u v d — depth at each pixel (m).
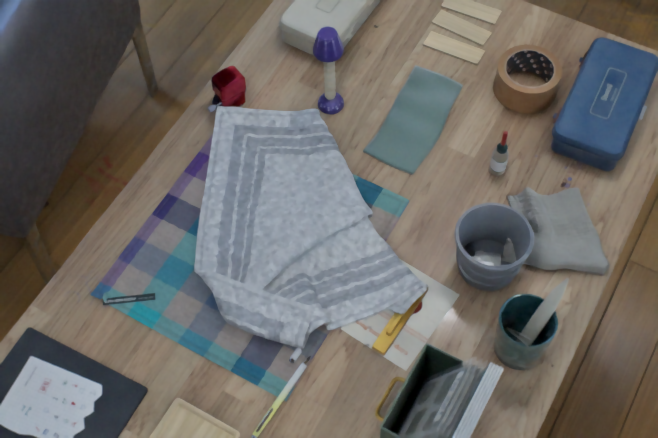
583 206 1.417
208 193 1.461
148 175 1.488
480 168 1.480
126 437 1.266
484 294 1.365
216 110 1.553
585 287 1.367
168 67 2.761
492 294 1.364
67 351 1.327
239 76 1.498
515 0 1.666
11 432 1.267
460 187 1.462
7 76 1.875
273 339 1.318
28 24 1.912
